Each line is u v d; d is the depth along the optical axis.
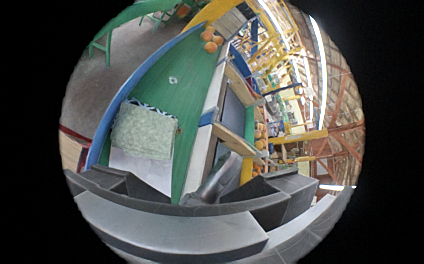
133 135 0.262
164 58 0.416
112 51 0.772
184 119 0.461
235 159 0.115
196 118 0.511
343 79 1.353
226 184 0.105
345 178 2.290
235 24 0.894
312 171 5.981
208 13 0.581
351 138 2.271
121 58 0.907
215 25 0.822
